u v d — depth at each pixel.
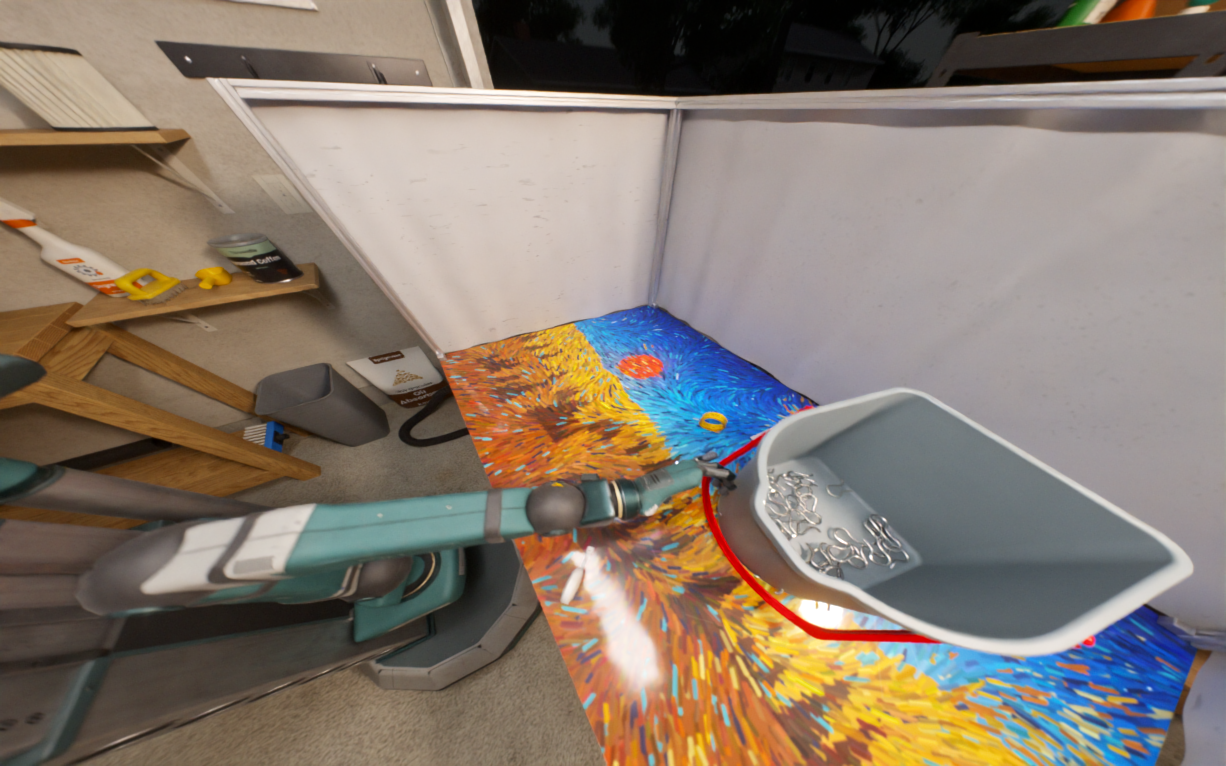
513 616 0.807
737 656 0.390
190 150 0.758
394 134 0.491
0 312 0.800
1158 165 0.283
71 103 0.566
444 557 0.653
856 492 0.552
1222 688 0.359
